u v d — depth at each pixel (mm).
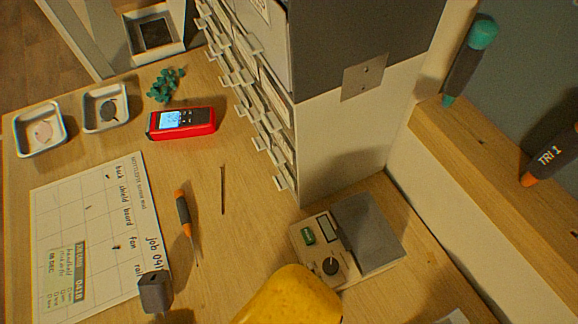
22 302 462
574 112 223
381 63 321
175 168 570
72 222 521
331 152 419
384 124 426
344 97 337
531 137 260
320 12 242
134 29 870
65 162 587
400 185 527
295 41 252
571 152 205
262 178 552
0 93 1977
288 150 410
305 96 309
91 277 474
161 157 584
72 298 458
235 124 617
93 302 455
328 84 311
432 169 430
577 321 315
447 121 291
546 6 212
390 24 286
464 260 448
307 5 232
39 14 2399
